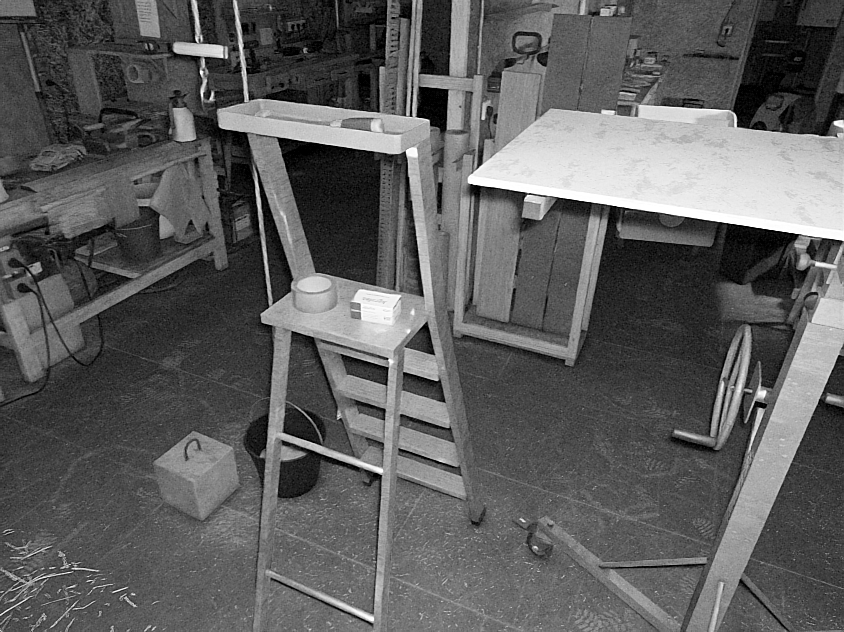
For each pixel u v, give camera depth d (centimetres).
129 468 245.2
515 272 328.0
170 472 217.5
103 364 306.3
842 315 110.7
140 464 247.2
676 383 302.0
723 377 162.8
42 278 312.9
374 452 225.1
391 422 138.6
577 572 207.6
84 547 212.4
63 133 440.1
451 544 216.5
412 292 338.8
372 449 226.5
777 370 313.4
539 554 211.2
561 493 238.2
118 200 303.9
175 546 213.5
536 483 242.5
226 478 229.1
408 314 140.6
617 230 457.6
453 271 339.2
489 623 191.0
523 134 121.8
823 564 212.3
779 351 328.8
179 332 333.4
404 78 310.0
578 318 298.9
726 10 735.3
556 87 284.0
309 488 235.4
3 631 185.7
